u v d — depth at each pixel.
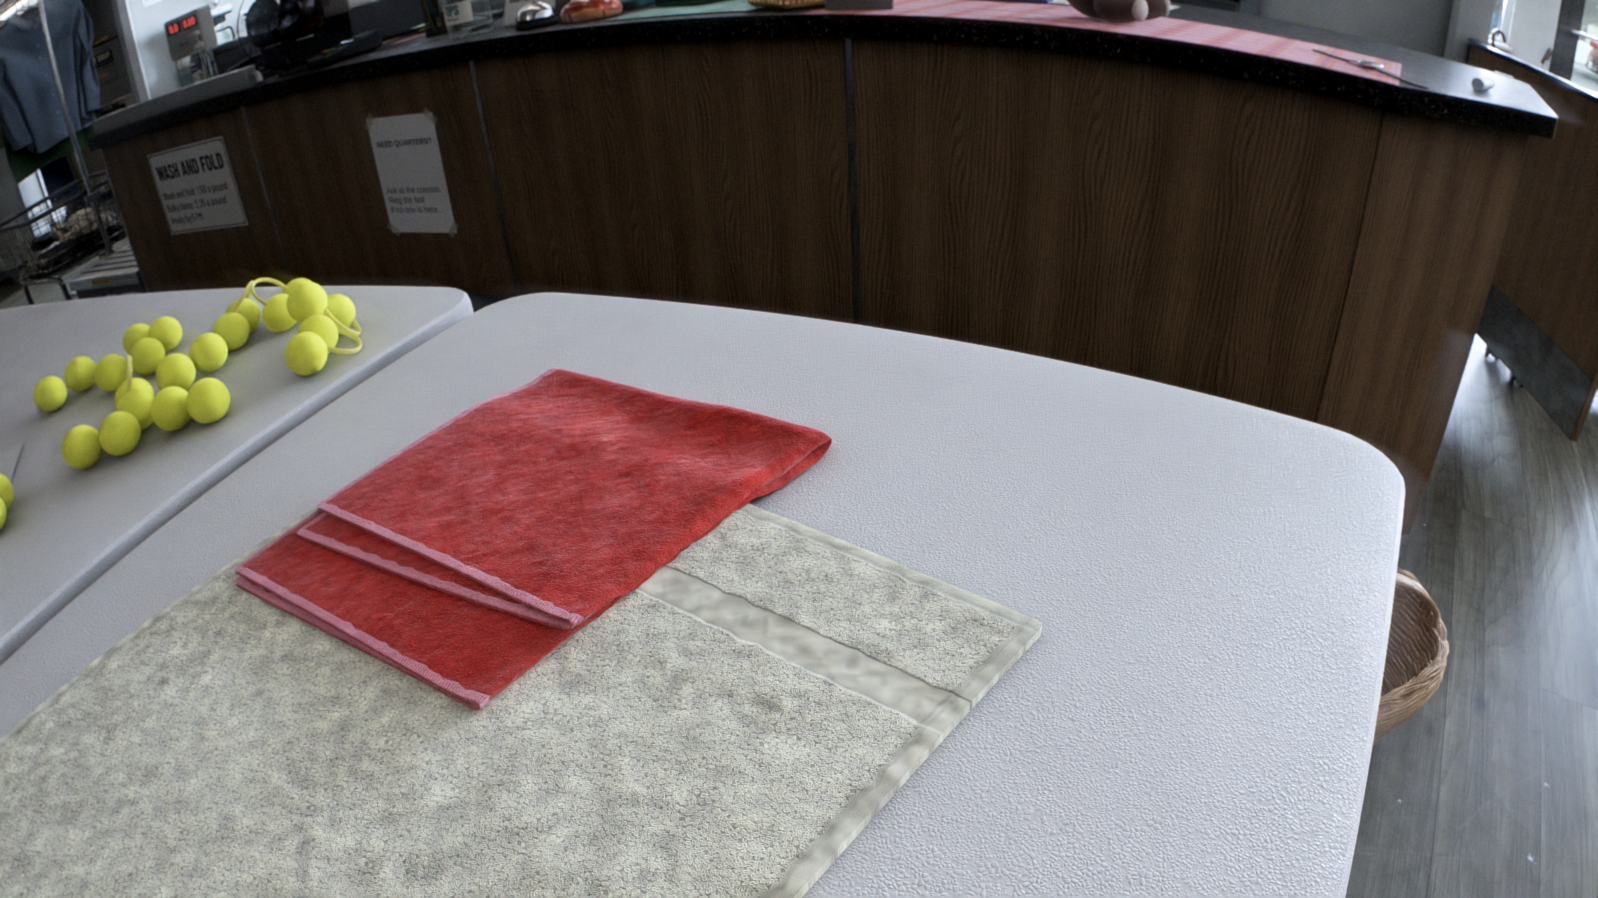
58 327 0.793
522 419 0.483
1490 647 1.678
